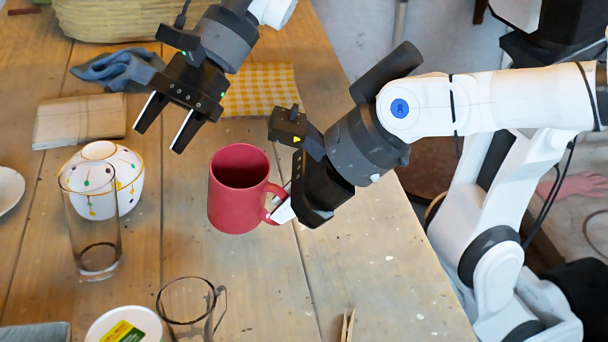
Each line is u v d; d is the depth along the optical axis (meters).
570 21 1.040
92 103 1.244
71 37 1.503
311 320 0.839
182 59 0.952
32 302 0.843
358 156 0.787
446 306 0.869
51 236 0.948
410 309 0.862
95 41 1.480
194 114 0.915
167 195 1.040
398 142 0.786
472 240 1.243
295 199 0.823
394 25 2.125
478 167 1.314
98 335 0.598
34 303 0.842
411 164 1.794
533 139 1.171
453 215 1.287
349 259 0.936
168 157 1.127
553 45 1.084
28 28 1.541
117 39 1.485
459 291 1.457
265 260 0.927
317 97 1.326
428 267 0.930
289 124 0.799
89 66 1.388
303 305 0.860
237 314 0.842
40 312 0.830
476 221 1.240
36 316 0.825
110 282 0.878
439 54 2.216
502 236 1.248
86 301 0.849
